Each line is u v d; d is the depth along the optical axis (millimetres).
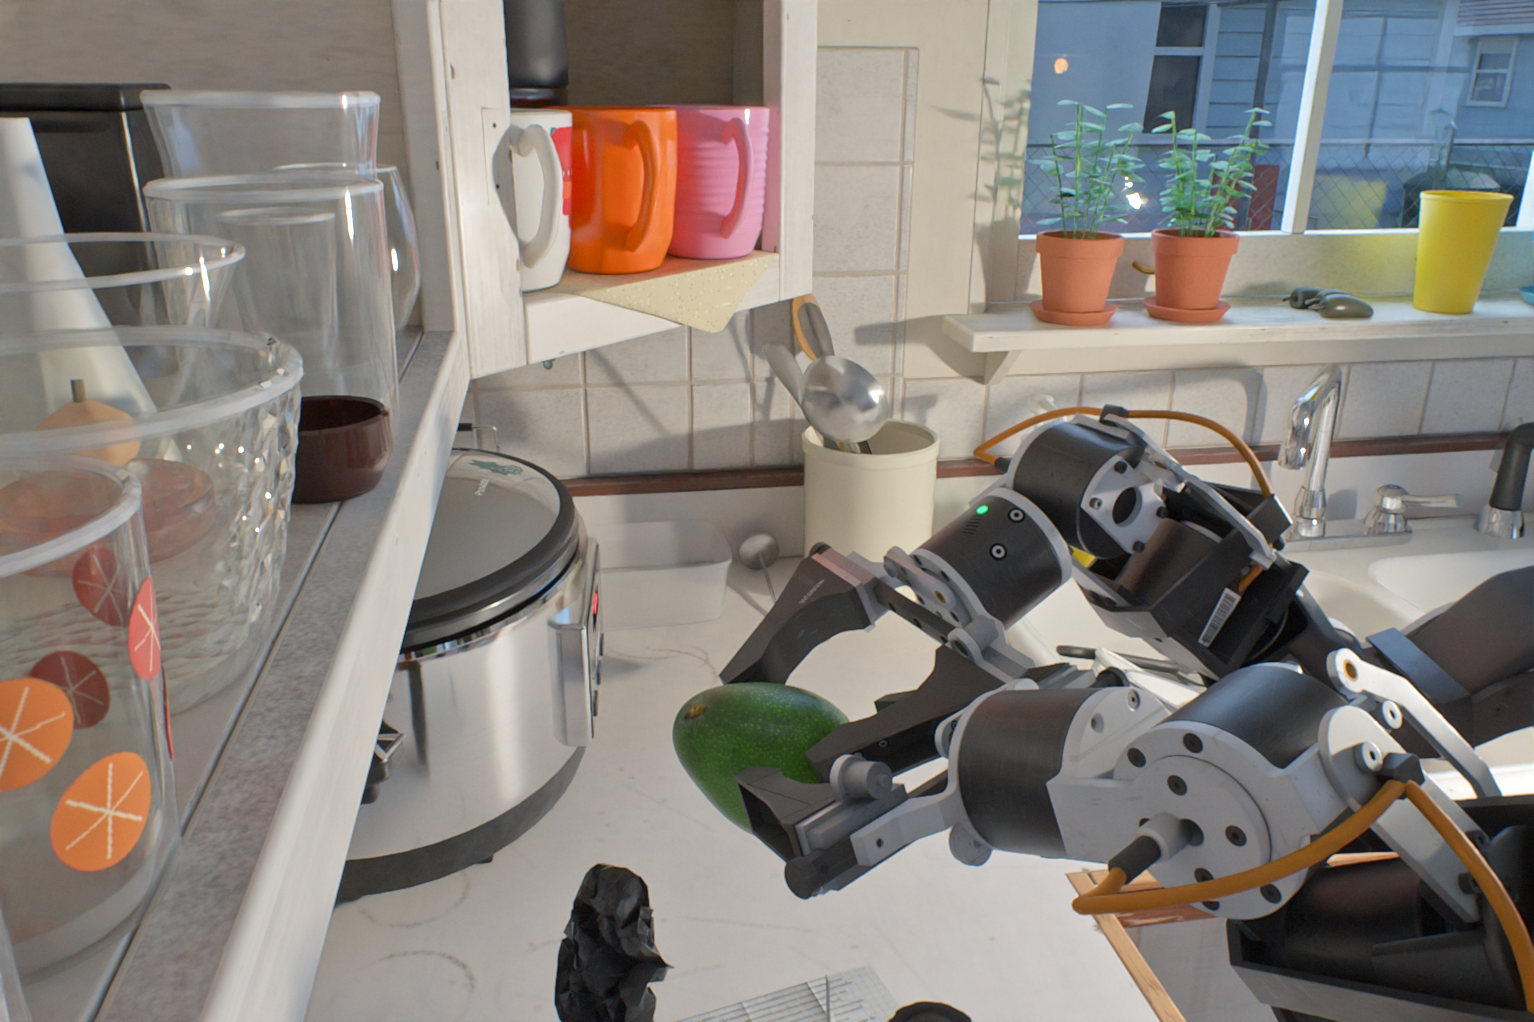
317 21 562
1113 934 740
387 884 743
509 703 754
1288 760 309
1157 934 846
